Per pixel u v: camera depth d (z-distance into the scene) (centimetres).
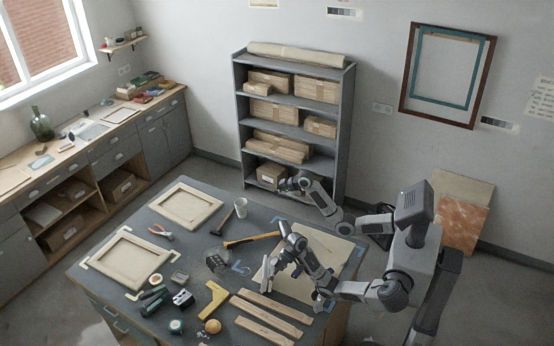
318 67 293.5
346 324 258.1
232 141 414.1
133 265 208.6
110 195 372.5
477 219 298.0
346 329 266.7
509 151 262.7
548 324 257.4
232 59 316.2
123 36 381.7
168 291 188.0
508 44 225.3
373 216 179.1
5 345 262.5
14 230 278.0
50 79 337.2
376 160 331.4
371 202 360.1
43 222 307.3
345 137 319.5
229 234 225.7
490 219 301.0
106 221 371.0
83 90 360.9
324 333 201.0
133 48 397.4
